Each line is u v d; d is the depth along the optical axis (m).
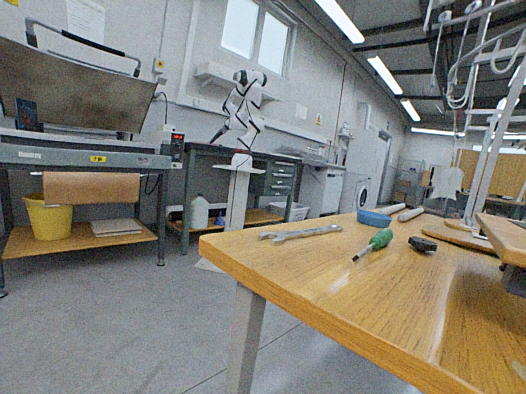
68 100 1.296
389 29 3.235
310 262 0.291
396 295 0.229
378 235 0.373
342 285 0.241
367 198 4.499
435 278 0.281
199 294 1.431
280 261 0.282
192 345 1.009
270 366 0.959
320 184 3.512
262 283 0.244
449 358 0.143
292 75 3.153
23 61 1.065
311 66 3.392
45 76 1.146
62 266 1.386
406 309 0.203
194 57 2.125
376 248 0.358
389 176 7.447
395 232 0.515
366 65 4.675
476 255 0.412
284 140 3.368
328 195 3.583
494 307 0.219
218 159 2.664
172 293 1.386
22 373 0.724
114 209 1.974
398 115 6.834
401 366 0.150
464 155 3.460
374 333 0.166
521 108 5.036
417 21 2.966
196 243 2.231
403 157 7.988
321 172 3.488
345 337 0.181
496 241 0.157
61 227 1.302
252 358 0.363
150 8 1.716
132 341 0.949
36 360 0.769
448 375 0.130
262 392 0.820
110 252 1.726
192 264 1.806
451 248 0.441
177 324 1.128
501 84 5.868
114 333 0.967
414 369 0.144
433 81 1.132
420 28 3.156
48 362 0.768
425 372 0.139
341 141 4.533
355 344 0.175
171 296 1.354
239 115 1.665
